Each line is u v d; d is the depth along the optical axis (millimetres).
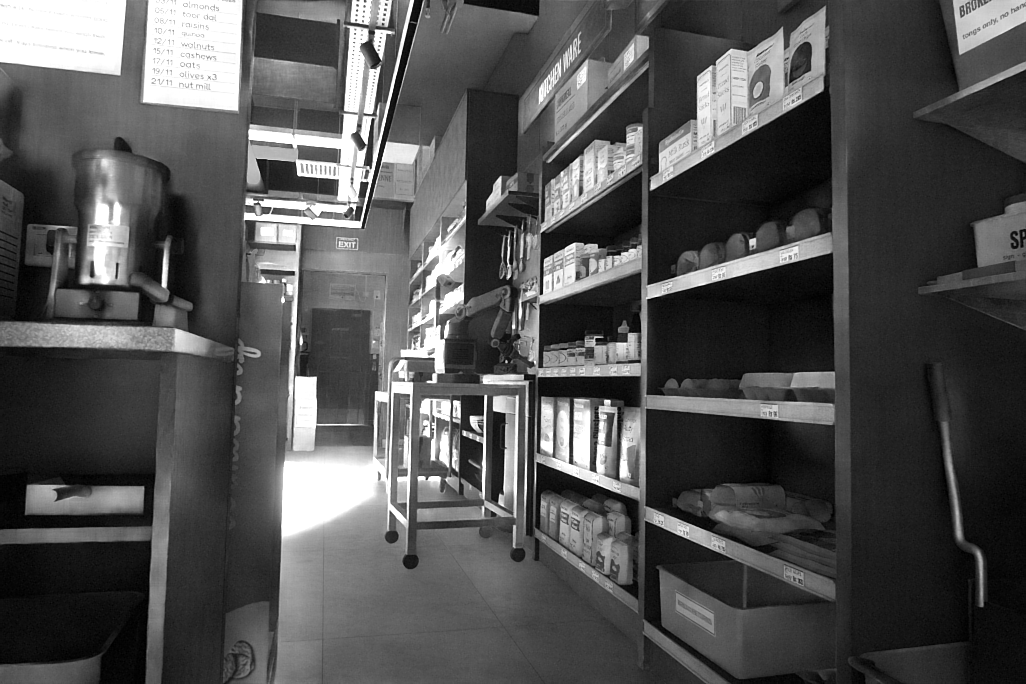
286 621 2349
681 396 1978
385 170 8406
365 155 6387
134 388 1479
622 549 2370
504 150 5353
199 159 1559
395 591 2719
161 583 938
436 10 4898
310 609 2479
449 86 6679
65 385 1445
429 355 7277
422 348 7348
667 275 2114
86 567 1433
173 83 1548
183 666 1079
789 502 1868
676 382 2031
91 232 1264
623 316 3301
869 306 1286
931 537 1290
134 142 1526
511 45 5720
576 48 4083
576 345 2928
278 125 6218
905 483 1282
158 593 936
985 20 1198
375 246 8722
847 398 1268
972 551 1198
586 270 2819
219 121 1576
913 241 1323
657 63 2221
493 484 4166
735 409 1616
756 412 1537
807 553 1414
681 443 2090
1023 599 1231
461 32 5635
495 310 5252
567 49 4243
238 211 1574
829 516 1878
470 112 5301
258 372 1624
